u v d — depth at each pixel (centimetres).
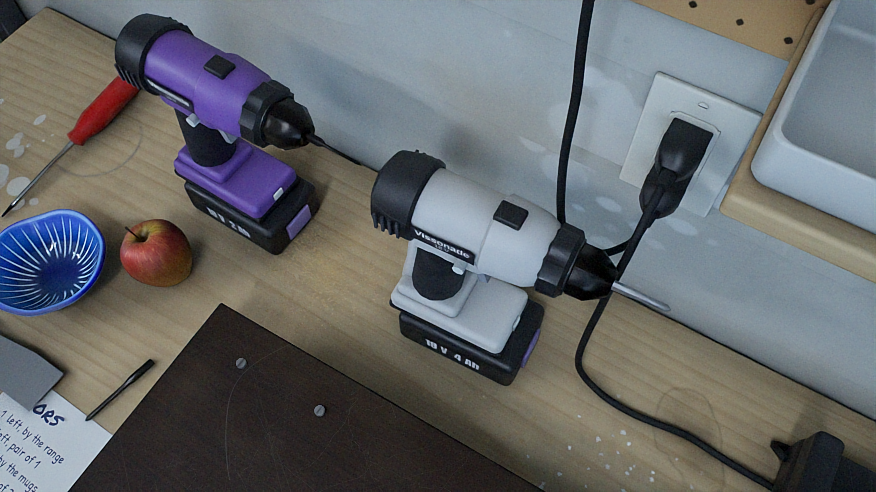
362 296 69.9
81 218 69.8
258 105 55.0
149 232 66.7
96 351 67.3
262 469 55.2
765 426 63.5
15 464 62.1
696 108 47.2
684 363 66.4
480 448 62.7
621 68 49.0
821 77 32.7
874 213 28.0
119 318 68.9
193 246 72.8
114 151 78.7
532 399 64.8
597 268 48.5
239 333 60.7
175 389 58.3
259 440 56.2
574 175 60.5
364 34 60.8
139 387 65.6
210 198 70.7
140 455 55.7
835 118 31.6
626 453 62.4
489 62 55.3
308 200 71.4
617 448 62.7
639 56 47.1
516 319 62.0
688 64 45.5
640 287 68.2
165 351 67.3
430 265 56.3
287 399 57.8
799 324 59.5
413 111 65.8
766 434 63.2
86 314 69.1
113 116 79.7
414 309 62.6
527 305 64.3
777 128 28.2
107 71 84.4
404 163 51.3
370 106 68.8
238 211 69.3
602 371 66.1
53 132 80.0
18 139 79.5
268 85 55.7
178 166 70.0
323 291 70.2
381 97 66.8
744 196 30.0
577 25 47.9
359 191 75.9
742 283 59.5
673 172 47.1
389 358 66.8
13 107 81.8
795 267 54.9
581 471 61.7
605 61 49.3
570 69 51.5
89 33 87.4
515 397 64.9
